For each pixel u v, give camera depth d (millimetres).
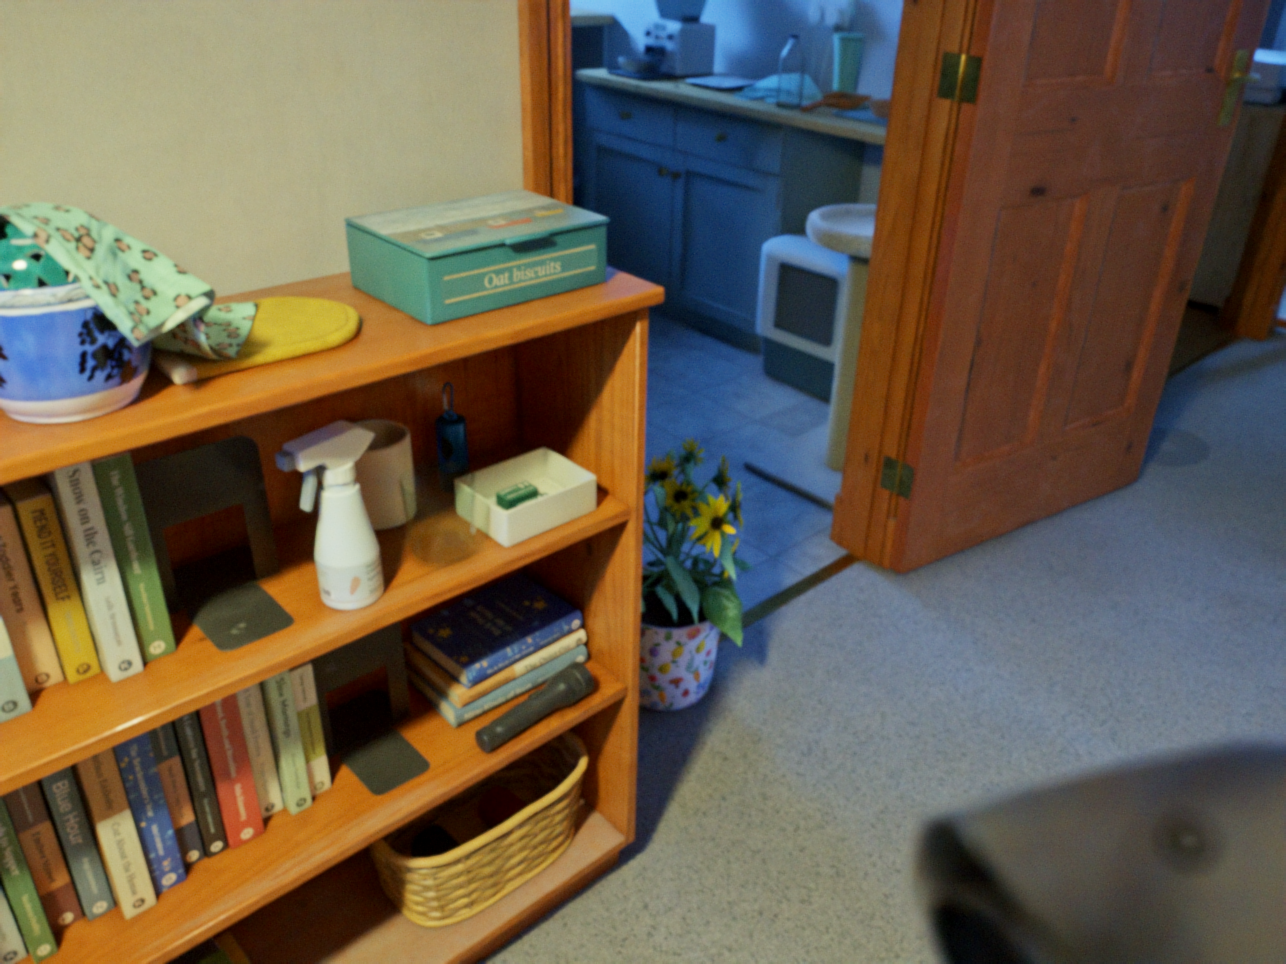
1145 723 1891
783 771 1746
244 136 1025
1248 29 2160
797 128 3050
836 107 3085
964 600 2209
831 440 2628
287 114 1046
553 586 1431
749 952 1439
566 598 1416
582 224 1069
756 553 2336
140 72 941
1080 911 168
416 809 1175
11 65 872
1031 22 1796
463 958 1331
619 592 1318
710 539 1636
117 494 881
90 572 880
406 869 1286
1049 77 1898
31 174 911
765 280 3080
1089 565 2352
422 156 1167
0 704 874
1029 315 2163
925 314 2030
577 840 1489
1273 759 176
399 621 1231
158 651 960
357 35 1066
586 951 1430
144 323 759
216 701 1027
